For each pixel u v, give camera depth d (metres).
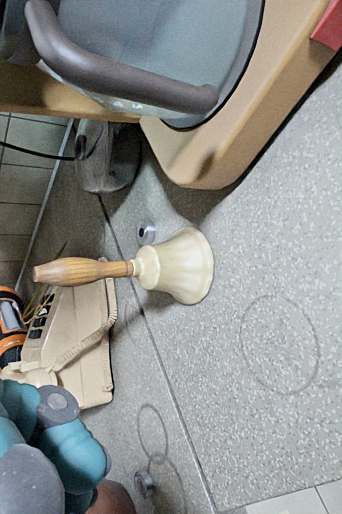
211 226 0.378
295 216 0.297
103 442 0.605
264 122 0.286
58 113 0.340
